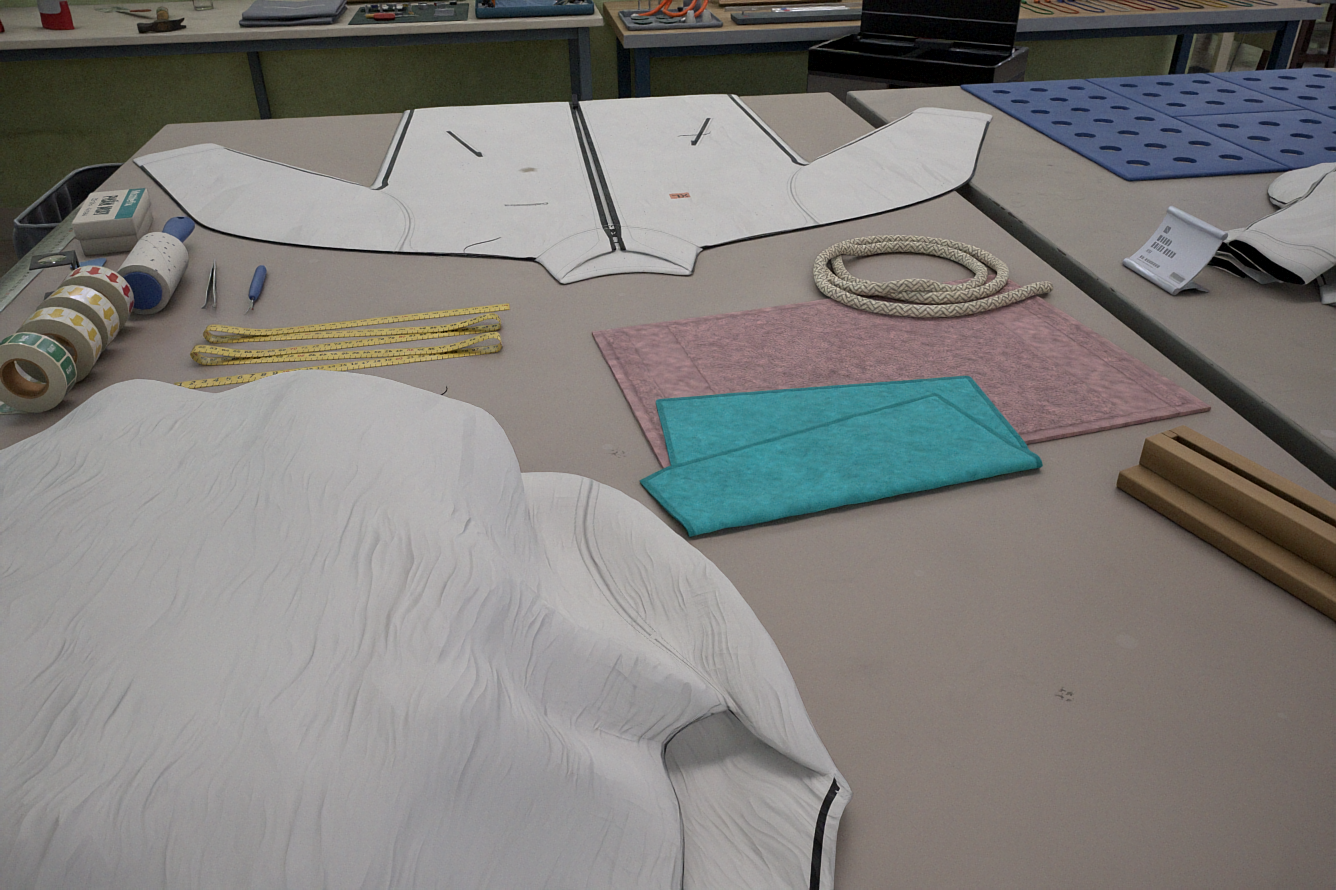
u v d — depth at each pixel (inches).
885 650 23.83
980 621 24.65
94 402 25.45
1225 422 32.54
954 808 20.01
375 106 148.81
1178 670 23.15
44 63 139.68
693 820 19.60
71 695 15.46
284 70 144.55
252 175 56.57
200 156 59.99
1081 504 28.78
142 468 21.62
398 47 145.19
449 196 52.84
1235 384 34.97
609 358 36.71
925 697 22.54
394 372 36.31
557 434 32.47
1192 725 21.74
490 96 150.44
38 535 19.53
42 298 42.50
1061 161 57.38
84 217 46.49
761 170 56.05
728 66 153.23
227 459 21.10
